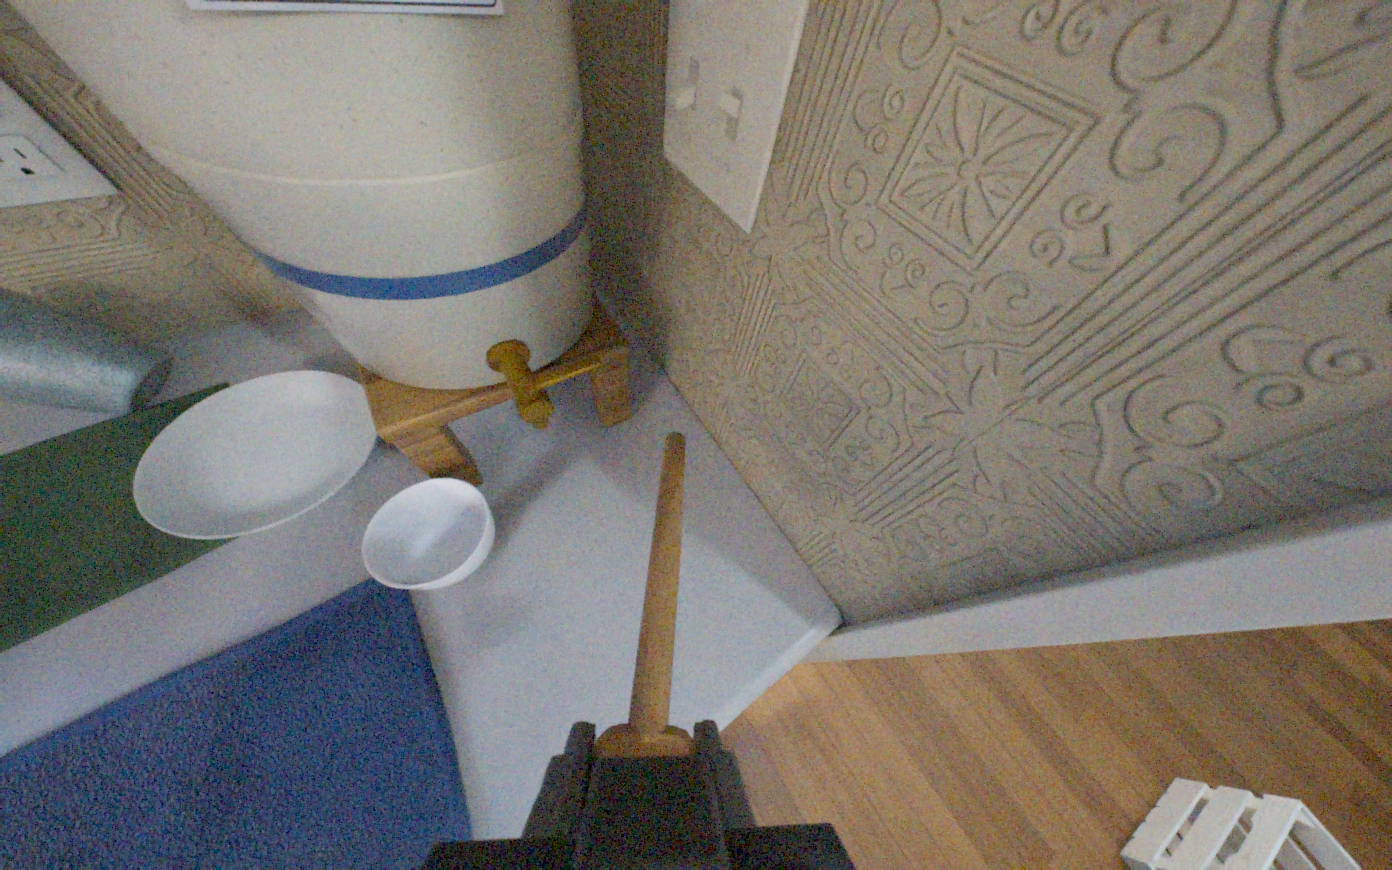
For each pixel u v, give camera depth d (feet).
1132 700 4.009
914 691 3.772
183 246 1.266
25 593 0.962
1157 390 0.436
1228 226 0.353
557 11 0.608
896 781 3.368
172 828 0.788
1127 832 3.395
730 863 0.330
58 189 1.042
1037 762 3.591
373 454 1.291
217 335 1.449
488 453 1.352
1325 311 0.329
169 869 0.759
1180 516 0.462
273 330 1.497
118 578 1.007
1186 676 4.224
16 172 0.984
